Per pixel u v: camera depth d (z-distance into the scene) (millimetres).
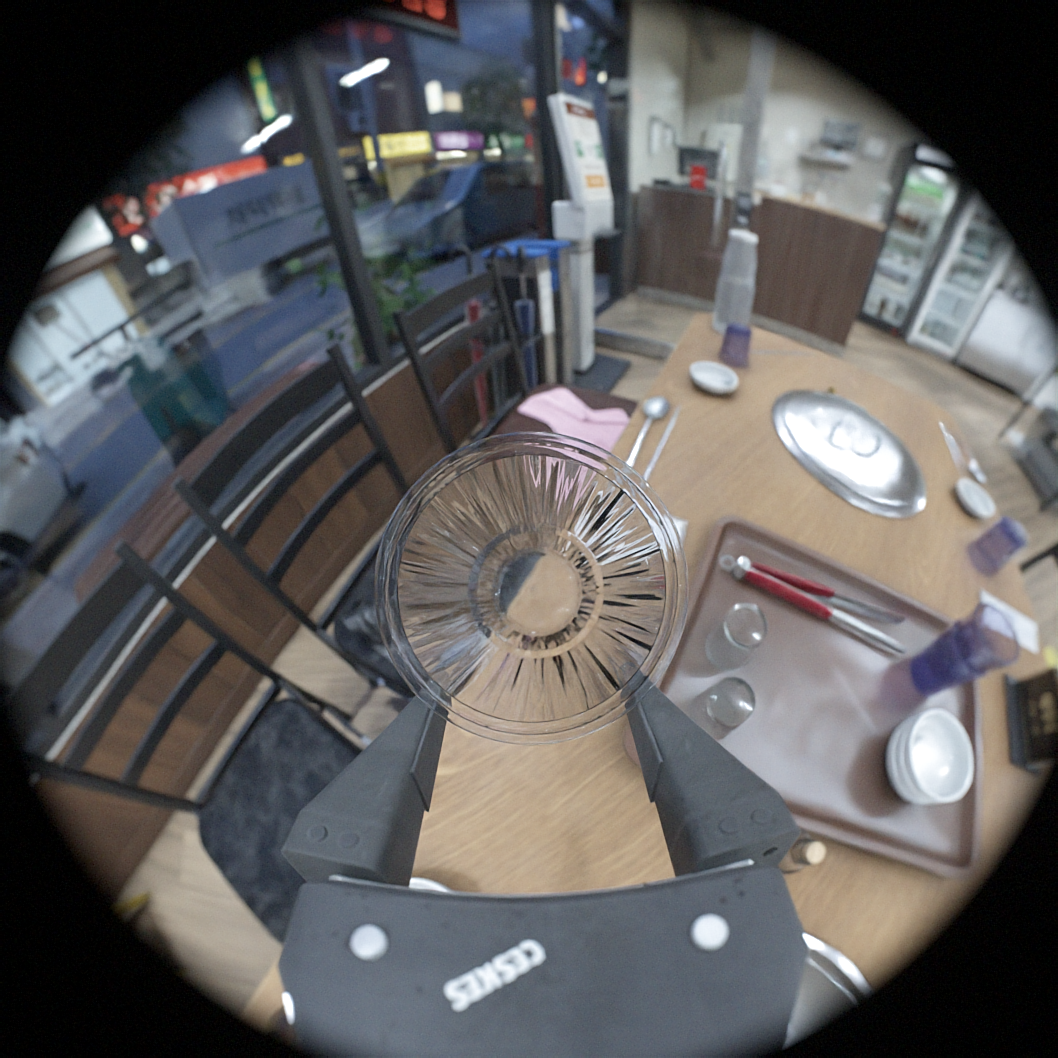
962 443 554
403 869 68
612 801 296
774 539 426
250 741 566
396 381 1273
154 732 447
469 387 1660
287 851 57
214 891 646
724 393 652
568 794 304
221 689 949
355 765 87
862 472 498
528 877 257
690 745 91
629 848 267
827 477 502
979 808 192
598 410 1075
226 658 955
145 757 426
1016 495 1361
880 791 246
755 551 439
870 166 1976
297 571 1165
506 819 292
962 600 354
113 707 381
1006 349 1963
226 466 529
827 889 206
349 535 1346
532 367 1416
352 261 895
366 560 878
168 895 608
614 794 300
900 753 237
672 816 77
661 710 108
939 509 457
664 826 81
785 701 327
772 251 2041
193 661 837
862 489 478
